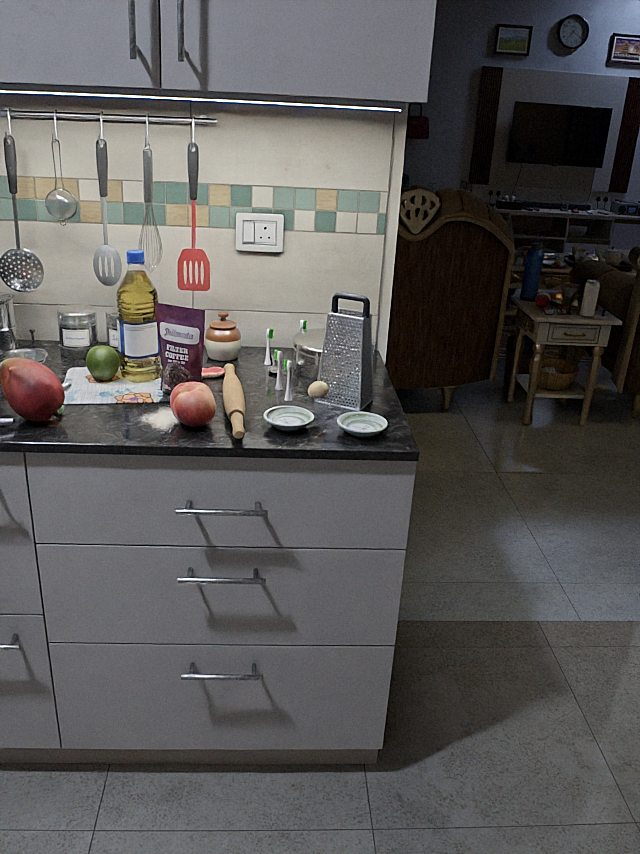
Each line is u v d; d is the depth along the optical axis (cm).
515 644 222.5
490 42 699.1
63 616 151.8
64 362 173.5
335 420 150.9
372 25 133.6
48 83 134.6
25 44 131.8
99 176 166.6
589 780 178.0
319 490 143.0
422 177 746.3
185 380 154.1
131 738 166.1
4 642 153.7
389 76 137.2
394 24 133.7
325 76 136.6
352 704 165.3
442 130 729.2
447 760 181.9
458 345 355.7
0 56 132.3
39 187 173.1
